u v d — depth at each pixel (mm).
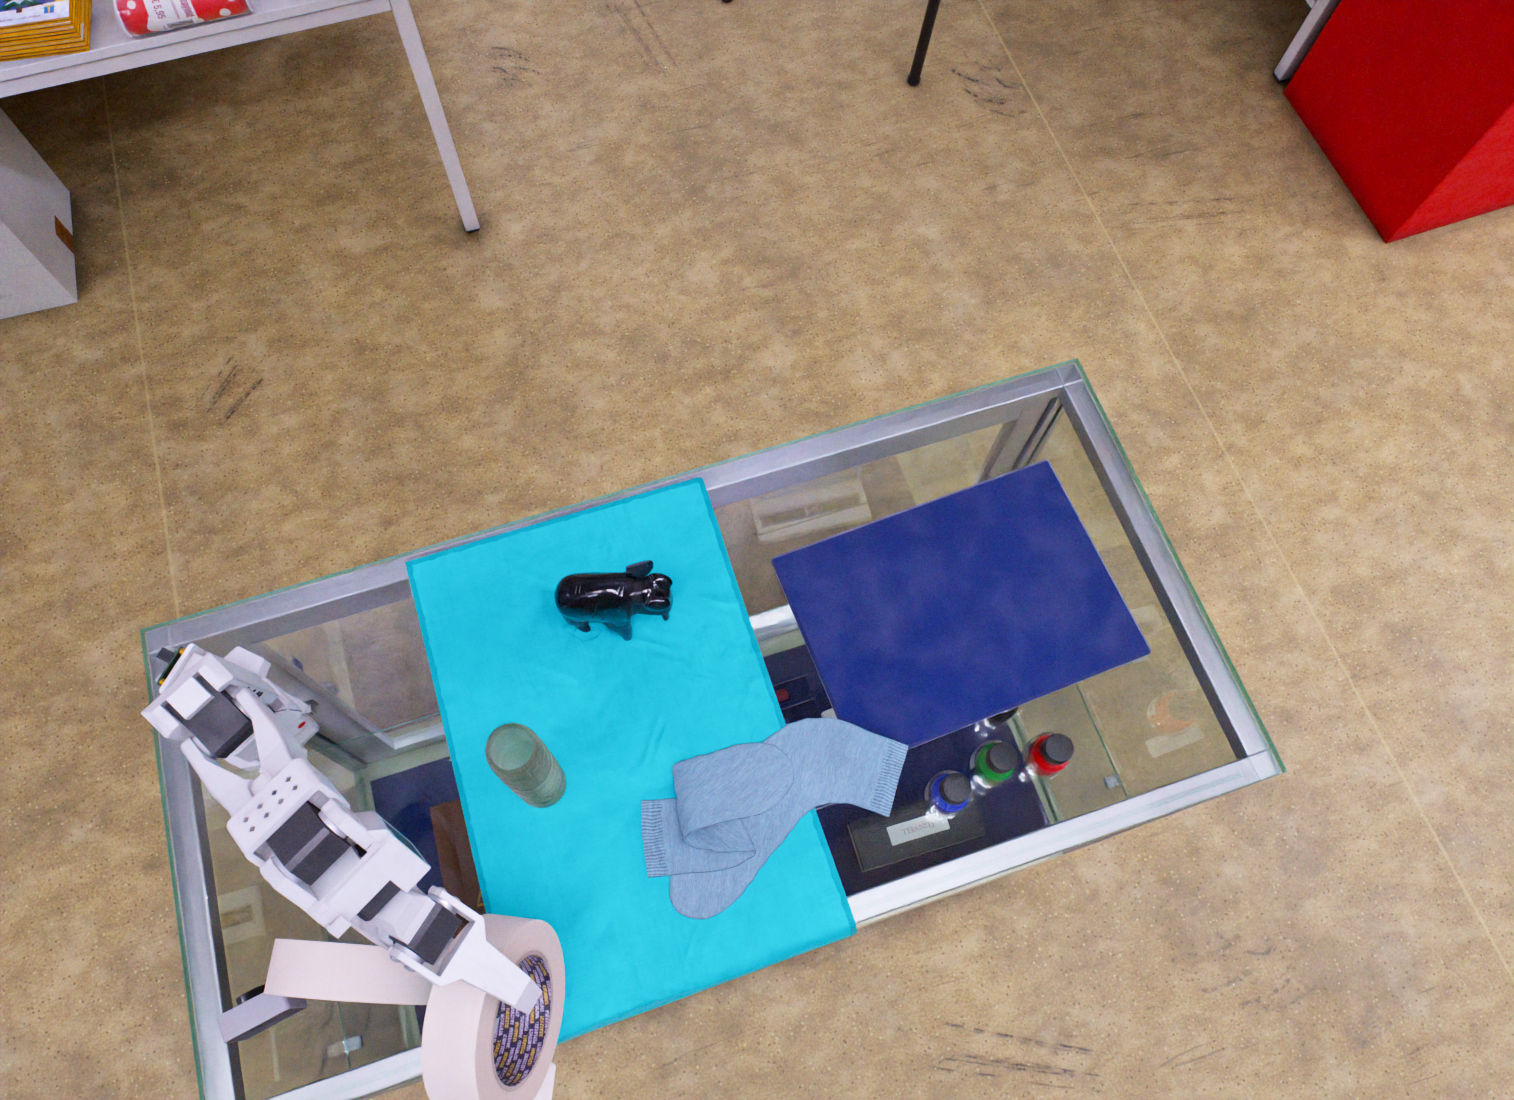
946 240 2334
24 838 1843
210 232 2313
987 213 2362
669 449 2137
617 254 2308
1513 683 1984
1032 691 931
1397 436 2171
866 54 2527
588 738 918
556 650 946
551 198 2360
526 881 874
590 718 924
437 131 2044
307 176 2372
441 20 2547
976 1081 1726
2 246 2058
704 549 984
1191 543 2078
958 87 2494
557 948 733
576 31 2540
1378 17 2192
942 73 2509
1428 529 2097
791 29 2552
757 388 2191
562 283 2278
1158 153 2430
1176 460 2144
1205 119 2469
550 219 2339
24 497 2078
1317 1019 1768
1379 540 2086
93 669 1954
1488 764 1928
